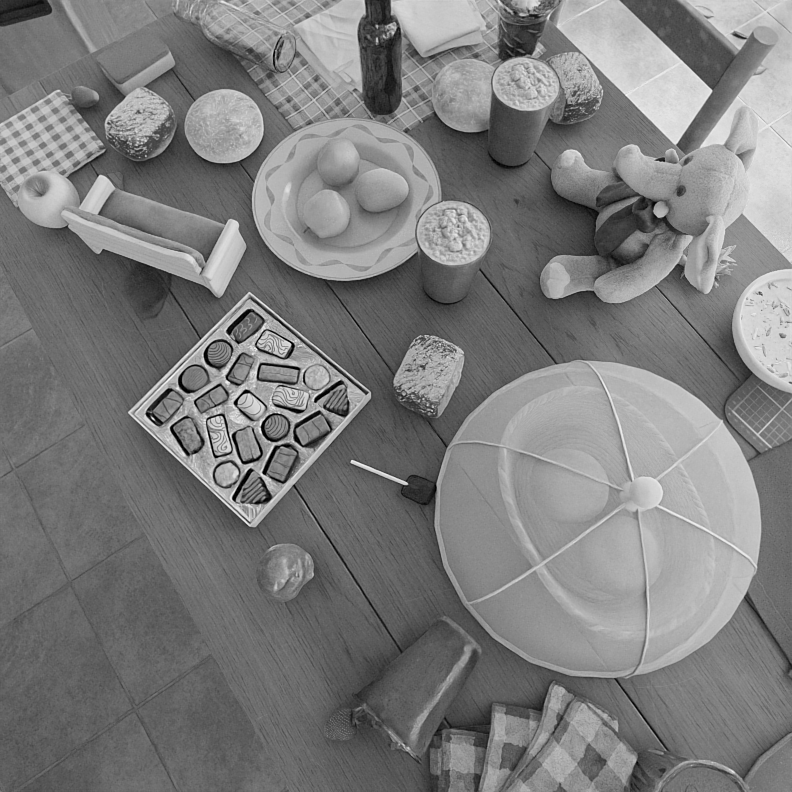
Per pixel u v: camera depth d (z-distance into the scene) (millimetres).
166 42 929
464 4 932
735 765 635
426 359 708
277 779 1291
